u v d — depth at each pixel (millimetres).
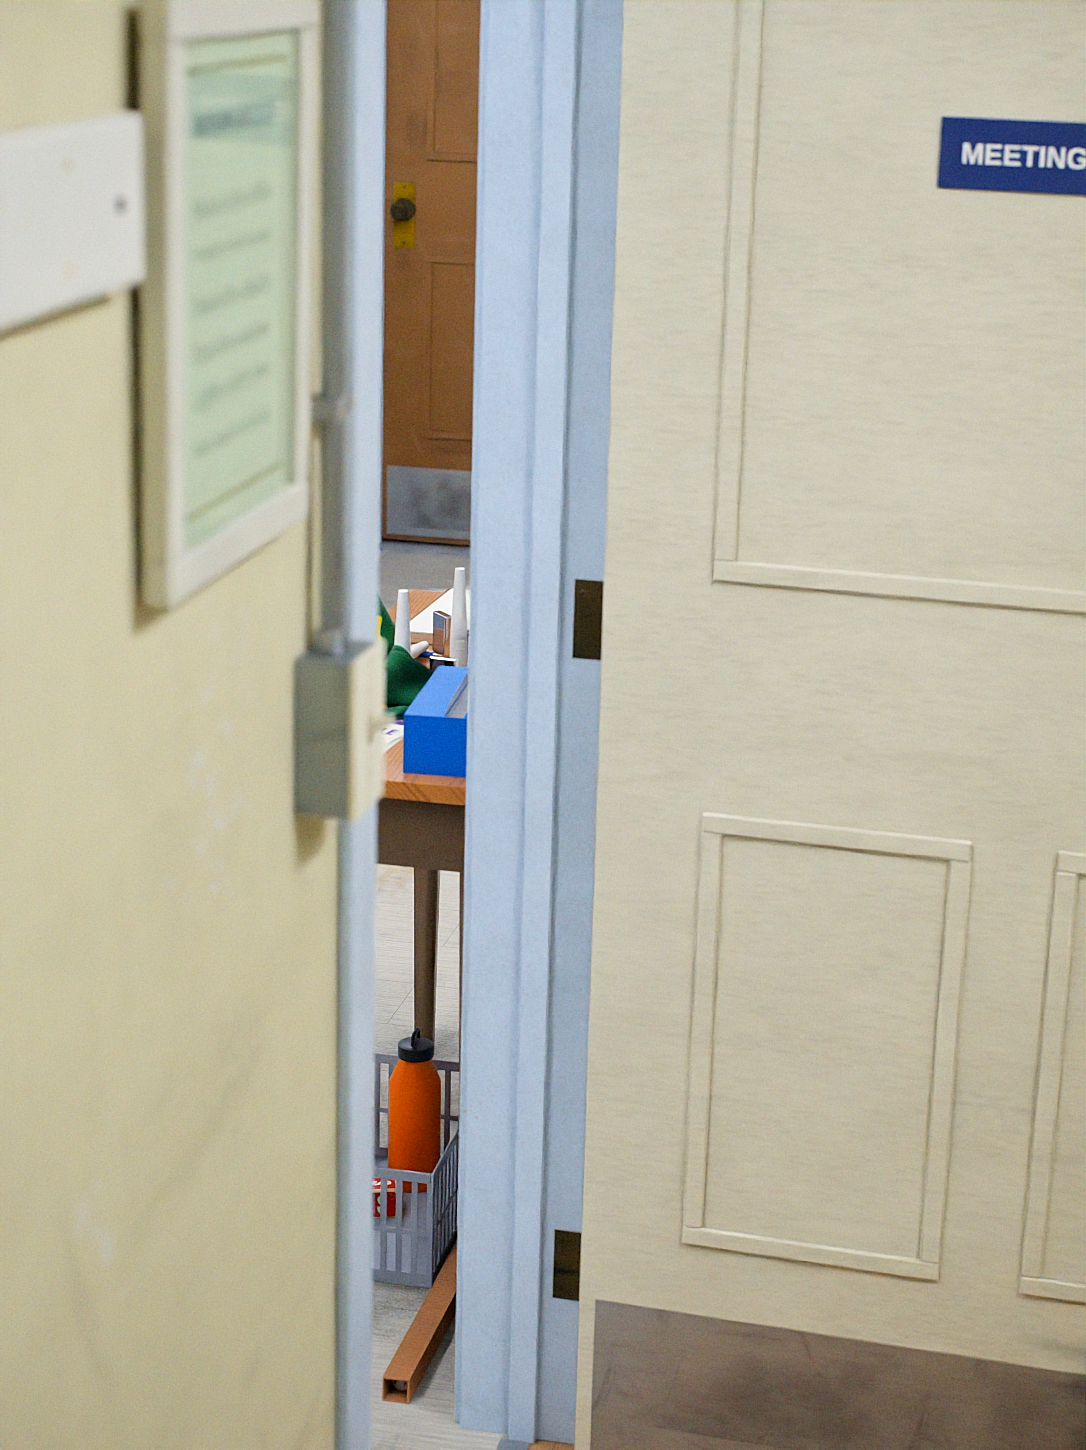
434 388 7602
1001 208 2651
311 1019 1960
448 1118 3910
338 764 1851
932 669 2798
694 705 2877
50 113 1353
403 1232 3570
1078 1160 2908
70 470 1420
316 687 1838
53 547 1407
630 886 2954
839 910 2899
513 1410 3223
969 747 2811
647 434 2807
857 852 2875
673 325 2768
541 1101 3099
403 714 3470
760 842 2901
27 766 1399
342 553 1841
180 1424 1747
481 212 2843
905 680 2809
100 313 1441
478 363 2890
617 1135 3043
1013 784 2810
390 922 4872
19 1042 1422
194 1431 1777
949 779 2827
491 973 3079
